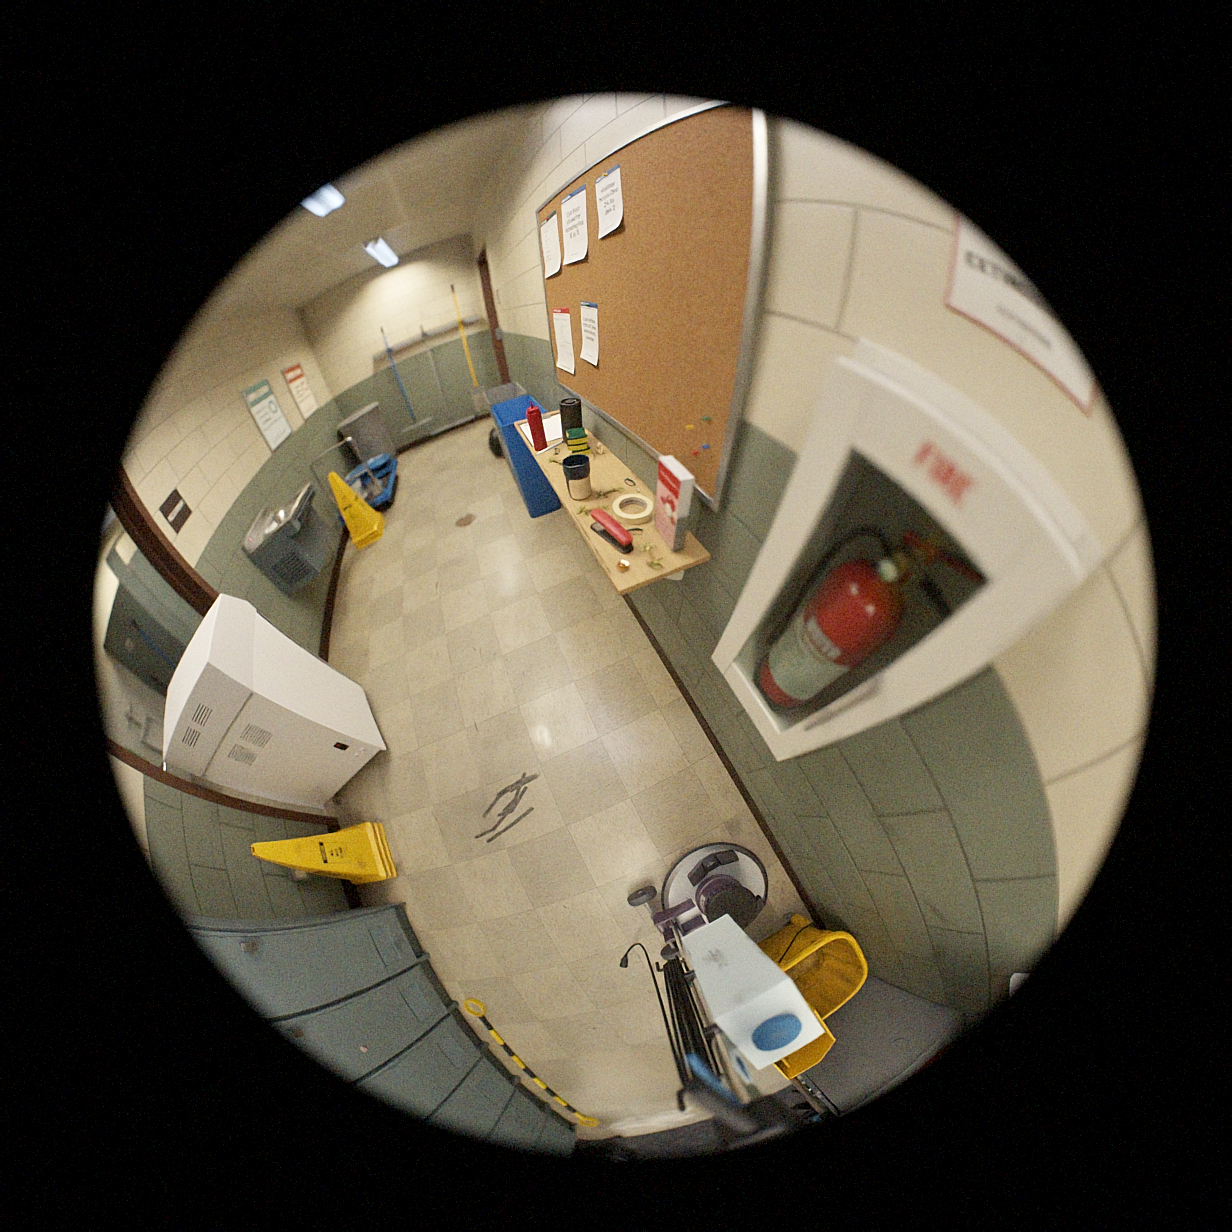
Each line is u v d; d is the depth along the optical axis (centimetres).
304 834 76.2
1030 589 9.8
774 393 36.4
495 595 179.2
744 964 34.3
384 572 195.9
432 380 259.3
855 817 52.7
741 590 70.1
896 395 14.8
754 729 89.7
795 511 33.0
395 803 115.6
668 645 136.9
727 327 34.1
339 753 100.8
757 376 37.0
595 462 100.5
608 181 19.5
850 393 18.7
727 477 55.9
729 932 49.2
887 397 15.7
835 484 26.6
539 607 173.7
